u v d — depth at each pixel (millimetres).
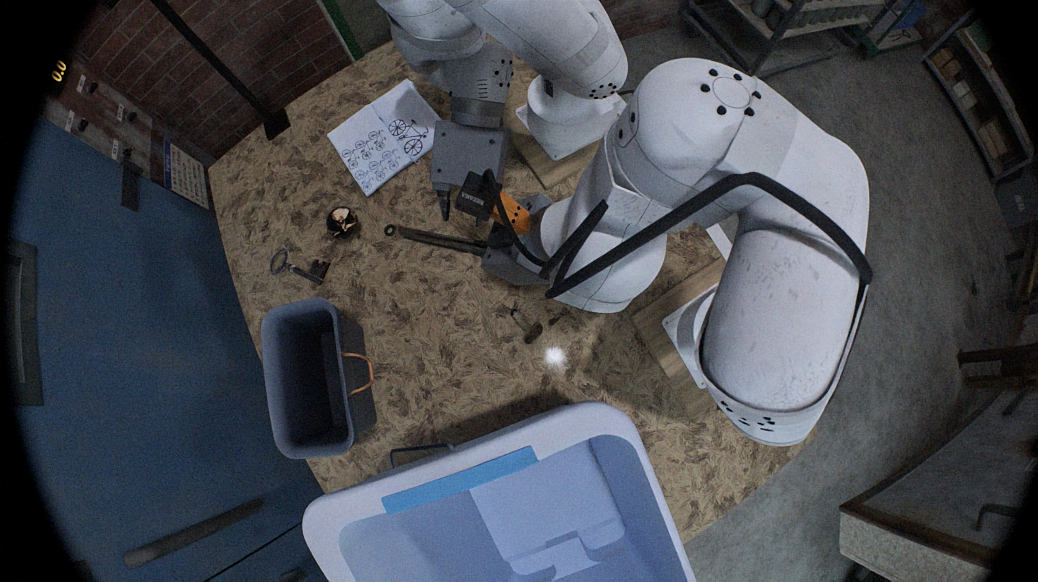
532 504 540
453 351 596
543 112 561
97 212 390
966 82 1570
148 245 530
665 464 566
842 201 154
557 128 568
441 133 496
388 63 687
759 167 155
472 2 236
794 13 987
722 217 196
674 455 568
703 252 619
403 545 318
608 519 535
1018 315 1069
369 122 646
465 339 598
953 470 718
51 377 222
